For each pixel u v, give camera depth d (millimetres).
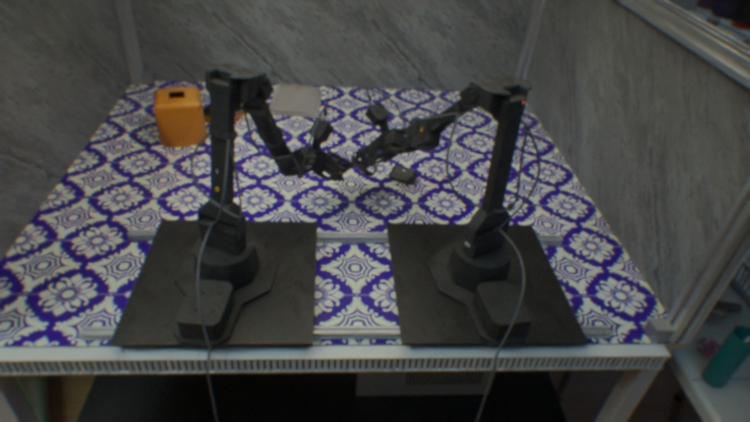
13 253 1199
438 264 1208
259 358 1018
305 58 1966
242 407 1598
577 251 1333
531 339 1061
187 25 1869
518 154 1708
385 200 1457
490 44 1974
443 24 1919
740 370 1182
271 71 1989
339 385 1680
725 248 958
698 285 1025
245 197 1427
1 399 1114
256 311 1073
